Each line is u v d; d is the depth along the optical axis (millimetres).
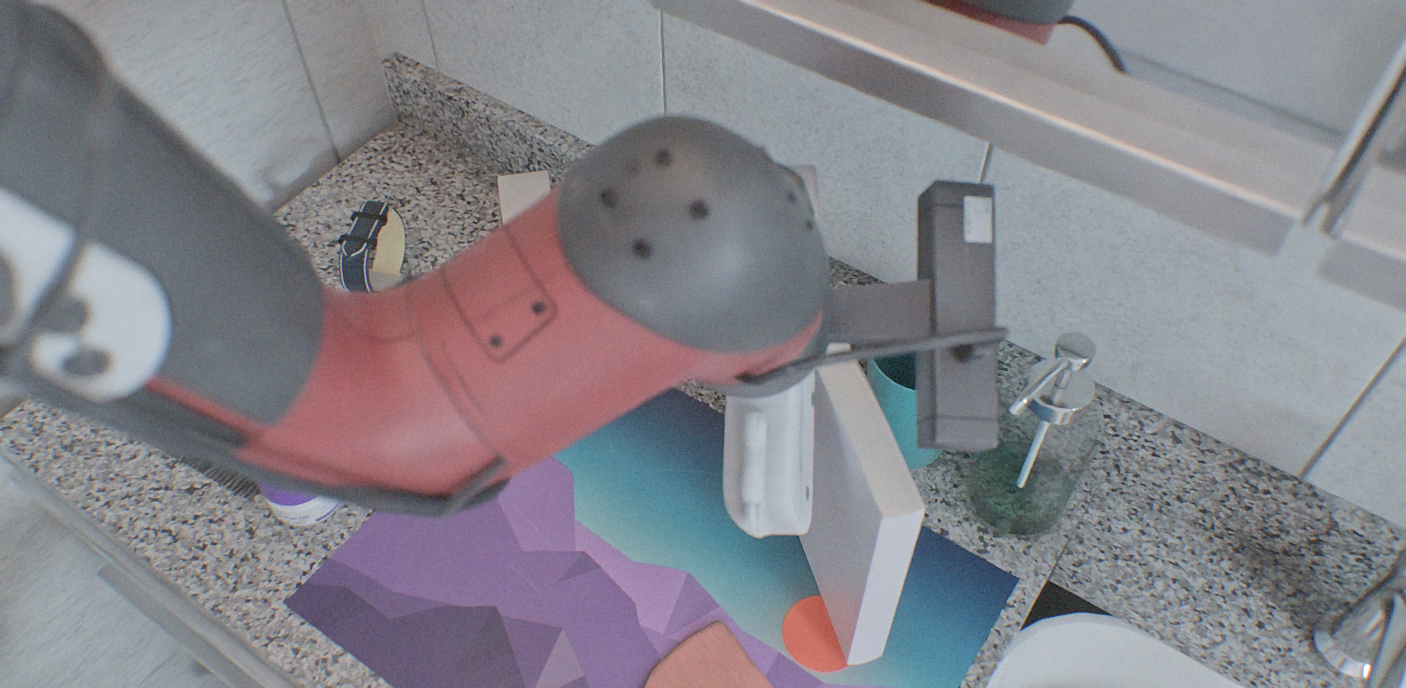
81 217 265
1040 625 778
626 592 761
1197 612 750
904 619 747
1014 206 726
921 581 765
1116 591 761
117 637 1120
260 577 772
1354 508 721
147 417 315
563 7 857
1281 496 729
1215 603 754
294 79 987
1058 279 745
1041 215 718
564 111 944
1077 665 831
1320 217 606
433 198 1010
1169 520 795
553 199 407
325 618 751
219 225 308
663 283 380
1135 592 760
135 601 974
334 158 1073
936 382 501
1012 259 757
